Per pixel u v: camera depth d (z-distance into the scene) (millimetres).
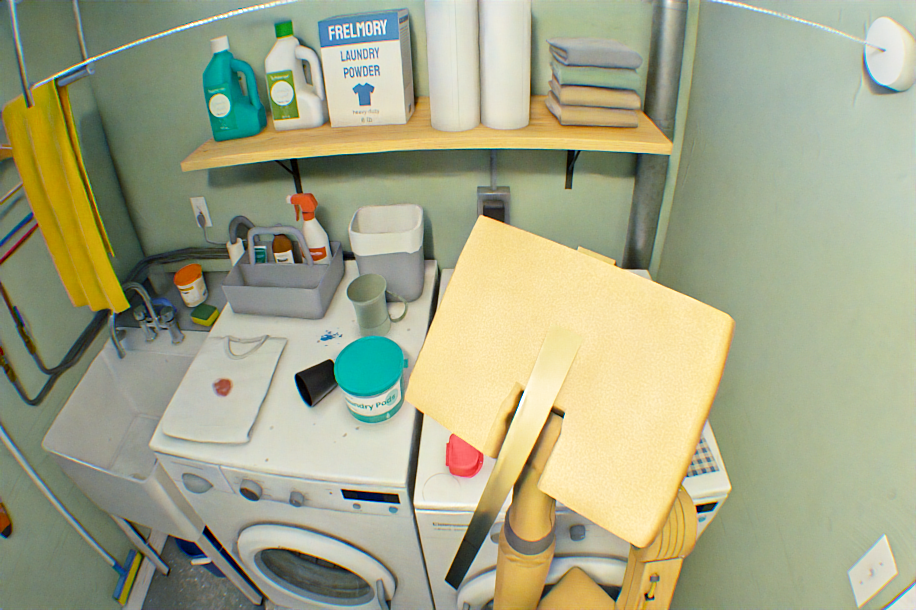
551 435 252
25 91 480
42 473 1003
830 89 573
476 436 250
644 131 1008
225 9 1133
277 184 1458
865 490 479
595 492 212
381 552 1049
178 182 1462
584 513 212
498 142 981
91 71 663
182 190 1480
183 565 1564
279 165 1419
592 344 233
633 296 230
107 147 1374
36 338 1042
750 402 900
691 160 1230
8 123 684
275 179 1448
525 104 996
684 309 215
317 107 1088
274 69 1034
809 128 656
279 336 1185
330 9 1145
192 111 1314
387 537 996
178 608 1409
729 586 874
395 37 964
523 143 978
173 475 954
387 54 988
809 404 673
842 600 468
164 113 1315
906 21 343
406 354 1119
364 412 929
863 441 505
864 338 526
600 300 238
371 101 1056
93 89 1247
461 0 857
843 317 585
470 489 836
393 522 949
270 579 1177
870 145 489
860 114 503
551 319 248
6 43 772
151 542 1536
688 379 205
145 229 1581
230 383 1019
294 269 1280
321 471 866
